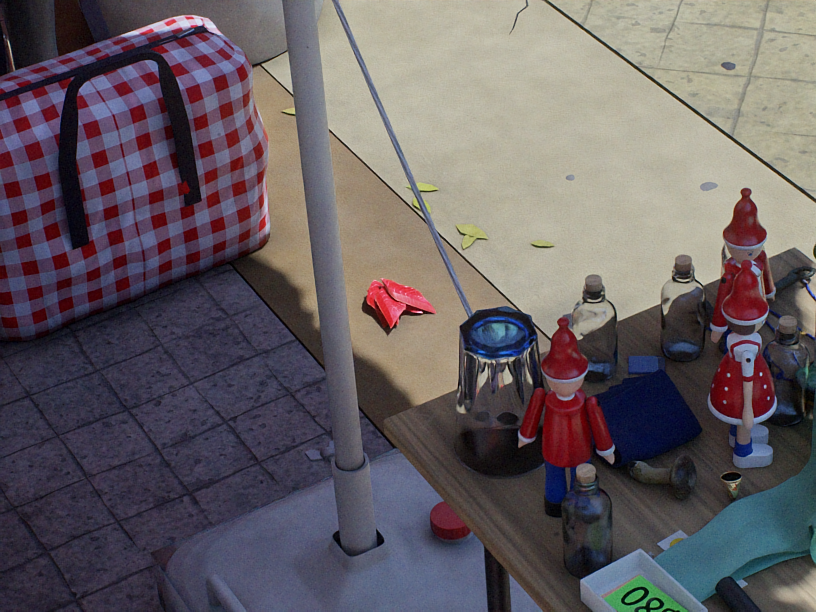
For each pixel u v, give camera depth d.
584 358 1.672
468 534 2.587
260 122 3.212
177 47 3.123
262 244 3.298
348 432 2.403
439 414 1.877
